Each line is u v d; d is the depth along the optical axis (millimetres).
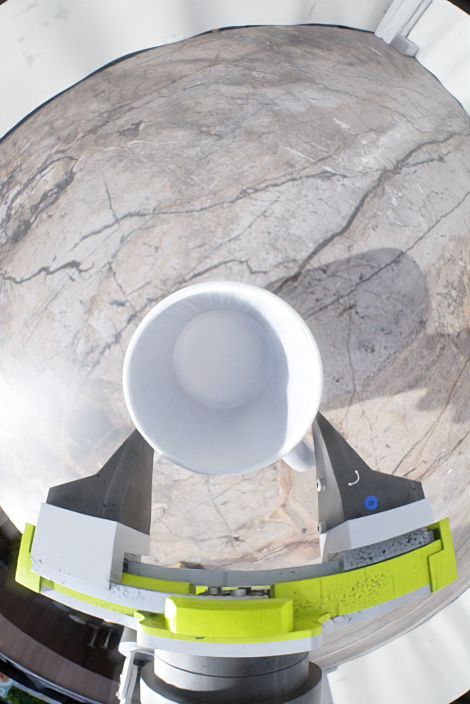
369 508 73
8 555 787
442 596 270
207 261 190
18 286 188
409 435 208
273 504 212
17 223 181
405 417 205
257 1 94
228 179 183
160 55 158
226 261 190
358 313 195
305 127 176
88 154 176
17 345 194
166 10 90
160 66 161
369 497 76
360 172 181
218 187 183
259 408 163
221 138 177
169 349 167
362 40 145
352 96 168
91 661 572
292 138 178
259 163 181
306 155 180
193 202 184
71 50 100
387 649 274
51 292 190
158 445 104
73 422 201
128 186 181
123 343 195
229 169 181
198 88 168
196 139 177
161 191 183
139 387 112
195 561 220
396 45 131
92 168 178
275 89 169
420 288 193
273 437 120
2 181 173
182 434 128
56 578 54
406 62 148
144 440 112
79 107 166
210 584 68
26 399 199
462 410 207
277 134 177
